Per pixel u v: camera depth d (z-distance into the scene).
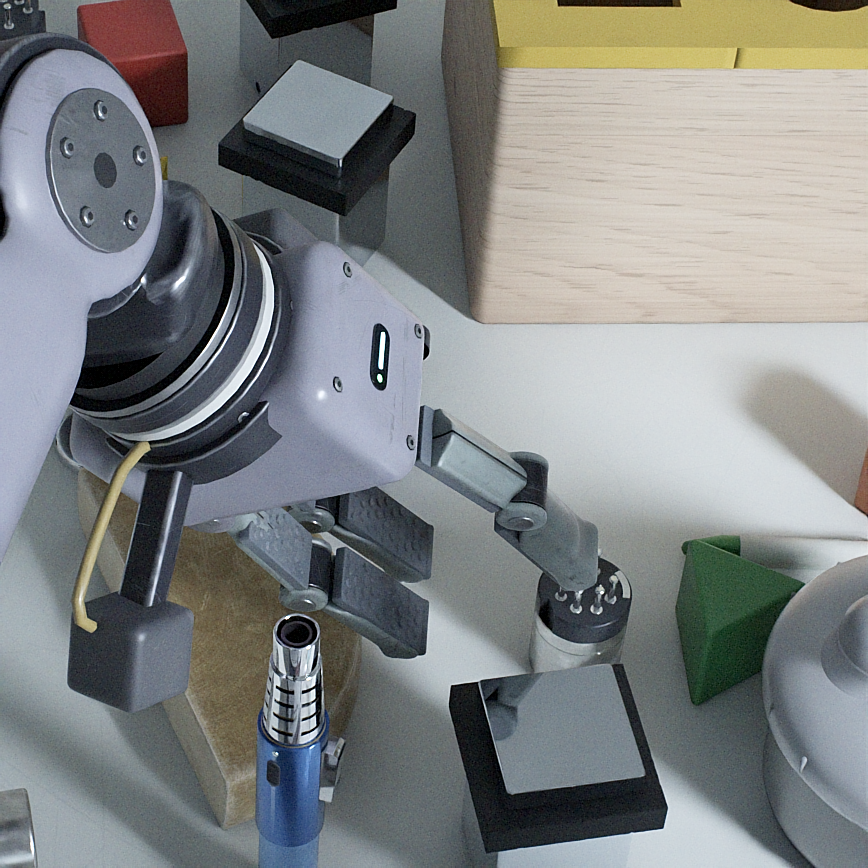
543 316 0.958
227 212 0.995
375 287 0.677
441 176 1.018
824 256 0.946
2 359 0.556
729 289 0.955
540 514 0.730
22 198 0.570
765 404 0.942
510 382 0.941
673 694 0.847
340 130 0.923
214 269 0.629
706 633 0.818
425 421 0.711
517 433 0.924
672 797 0.818
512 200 0.914
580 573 0.766
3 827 0.759
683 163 0.907
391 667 0.847
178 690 0.655
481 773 0.744
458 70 0.996
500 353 0.951
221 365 0.637
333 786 0.712
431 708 0.837
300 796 0.711
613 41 0.868
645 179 0.911
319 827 0.730
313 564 0.762
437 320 0.961
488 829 0.731
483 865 0.777
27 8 1.013
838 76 0.883
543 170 0.905
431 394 0.935
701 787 0.822
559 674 0.759
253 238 0.677
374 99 0.936
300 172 0.920
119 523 0.843
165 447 0.654
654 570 0.883
